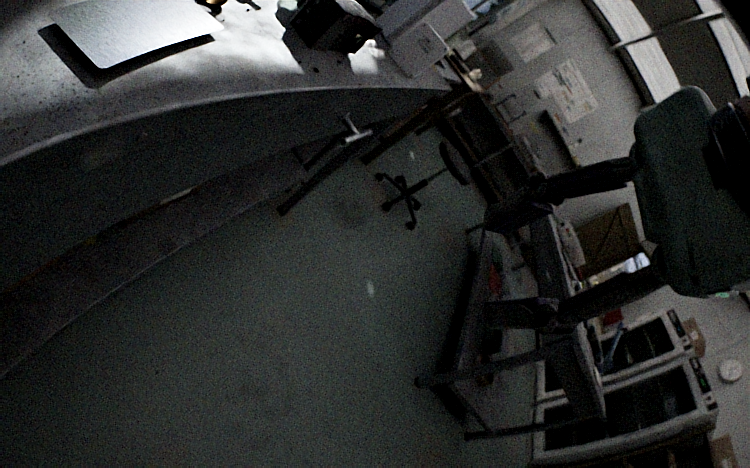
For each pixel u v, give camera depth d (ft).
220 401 2.592
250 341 3.185
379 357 4.581
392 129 7.002
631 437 4.852
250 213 3.971
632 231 12.281
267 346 3.317
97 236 1.742
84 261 1.597
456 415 5.329
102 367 1.862
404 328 5.363
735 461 2.216
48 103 0.235
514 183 14.778
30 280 1.201
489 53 11.047
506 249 13.428
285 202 4.252
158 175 0.671
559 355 3.497
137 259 1.956
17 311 1.052
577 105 11.643
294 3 0.977
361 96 1.145
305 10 0.827
